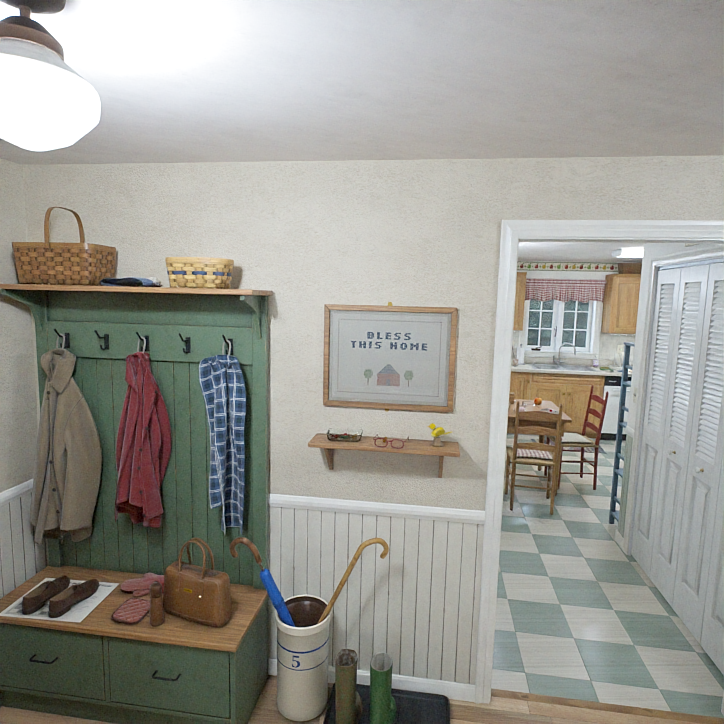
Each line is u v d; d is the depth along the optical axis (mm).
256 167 2120
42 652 2073
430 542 2214
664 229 1917
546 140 1744
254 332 2150
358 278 2116
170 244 2215
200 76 1297
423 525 2209
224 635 1981
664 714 2216
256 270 2174
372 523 2241
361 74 1262
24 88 857
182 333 2200
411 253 2072
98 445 2269
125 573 2399
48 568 2426
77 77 918
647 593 3145
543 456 4326
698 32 1029
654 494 3268
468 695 2263
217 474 2144
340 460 2226
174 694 2006
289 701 2122
